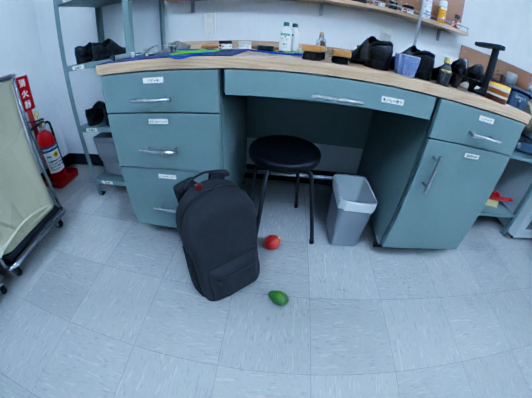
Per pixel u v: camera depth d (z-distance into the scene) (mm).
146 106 761
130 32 850
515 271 947
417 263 1056
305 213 1363
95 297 828
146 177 935
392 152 1009
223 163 909
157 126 802
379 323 810
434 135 710
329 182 1604
